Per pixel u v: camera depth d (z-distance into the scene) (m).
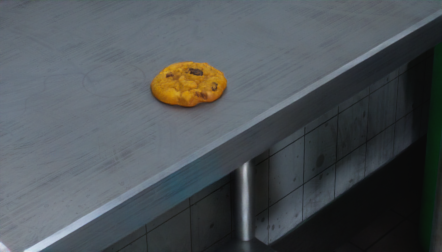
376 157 2.098
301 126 0.991
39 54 1.052
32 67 1.029
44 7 1.146
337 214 2.051
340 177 2.021
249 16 1.113
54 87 0.993
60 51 1.056
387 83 2.034
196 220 1.731
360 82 1.042
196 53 1.045
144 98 0.971
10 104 0.968
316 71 1.008
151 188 0.861
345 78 1.019
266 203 1.864
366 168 2.083
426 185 2.005
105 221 0.833
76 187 0.852
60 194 0.844
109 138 0.914
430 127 1.950
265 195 1.853
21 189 0.851
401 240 2.114
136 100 0.969
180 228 1.706
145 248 1.658
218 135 0.914
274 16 1.112
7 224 0.811
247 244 1.743
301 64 1.020
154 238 1.666
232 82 0.993
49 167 0.878
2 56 1.051
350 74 1.023
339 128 1.959
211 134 0.916
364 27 1.086
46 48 1.063
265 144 0.958
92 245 0.831
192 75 0.986
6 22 1.117
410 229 2.144
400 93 2.084
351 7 1.127
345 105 1.948
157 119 0.939
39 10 1.140
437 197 1.361
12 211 0.825
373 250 2.090
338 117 1.944
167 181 0.873
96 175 0.866
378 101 2.031
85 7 1.143
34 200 0.838
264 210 1.867
